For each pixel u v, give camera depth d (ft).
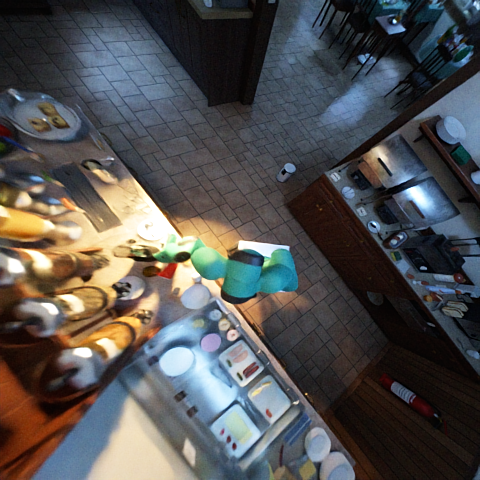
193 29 5.310
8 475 1.007
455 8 10.430
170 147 6.604
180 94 7.166
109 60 6.628
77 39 6.453
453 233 4.572
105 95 6.326
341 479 3.047
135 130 6.371
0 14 5.906
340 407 6.127
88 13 6.773
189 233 6.169
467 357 4.683
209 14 4.652
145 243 3.113
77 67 6.252
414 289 4.649
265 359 3.266
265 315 6.325
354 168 4.939
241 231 6.711
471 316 4.446
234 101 7.830
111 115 6.243
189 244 2.341
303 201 6.100
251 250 1.574
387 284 5.332
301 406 3.275
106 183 3.106
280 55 9.251
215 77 6.355
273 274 1.616
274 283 1.573
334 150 8.946
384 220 4.854
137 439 2.132
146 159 6.272
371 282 5.886
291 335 6.440
